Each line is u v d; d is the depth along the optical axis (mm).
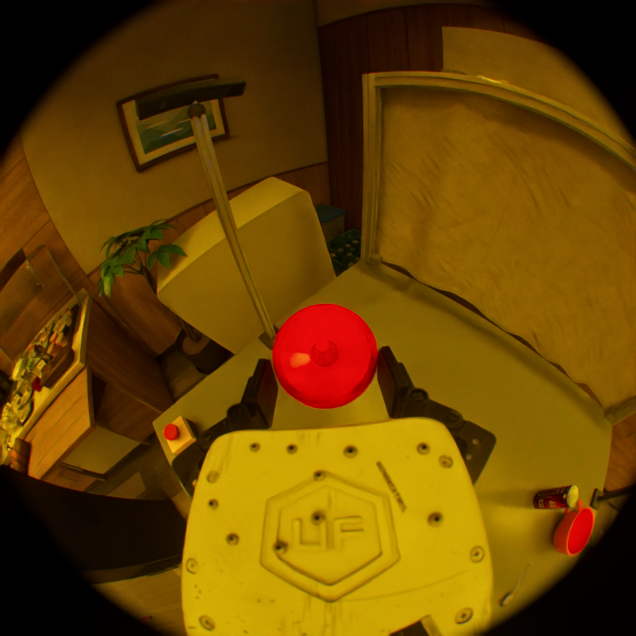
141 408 867
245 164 1202
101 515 289
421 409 90
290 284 1176
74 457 547
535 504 206
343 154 1501
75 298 746
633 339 164
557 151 189
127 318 1115
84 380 498
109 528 269
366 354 122
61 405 407
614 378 239
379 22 473
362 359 121
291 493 52
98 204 660
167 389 1301
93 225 692
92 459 669
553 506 153
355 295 705
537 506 197
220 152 1032
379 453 62
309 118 1266
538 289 405
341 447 66
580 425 284
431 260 646
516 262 432
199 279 830
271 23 514
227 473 58
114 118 448
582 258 266
